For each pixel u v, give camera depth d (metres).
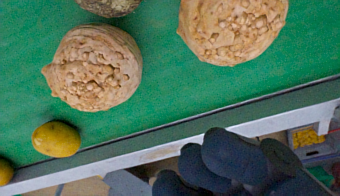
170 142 0.425
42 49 0.317
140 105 0.412
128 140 0.481
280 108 0.374
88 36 0.215
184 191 0.063
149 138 0.457
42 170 0.535
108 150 0.485
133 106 0.414
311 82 0.388
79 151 0.540
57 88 0.220
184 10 0.188
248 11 0.165
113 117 0.436
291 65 0.351
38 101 0.397
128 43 0.241
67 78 0.209
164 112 0.429
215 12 0.169
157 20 0.289
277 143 0.054
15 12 0.276
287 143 2.036
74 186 2.644
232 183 0.059
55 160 0.542
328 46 0.326
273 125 0.389
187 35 0.202
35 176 0.530
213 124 0.411
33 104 0.403
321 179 1.980
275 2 0.172
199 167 0.057
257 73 0.361
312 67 0.355
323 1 0.276
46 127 0.399
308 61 0.345
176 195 0.062
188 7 0.183
